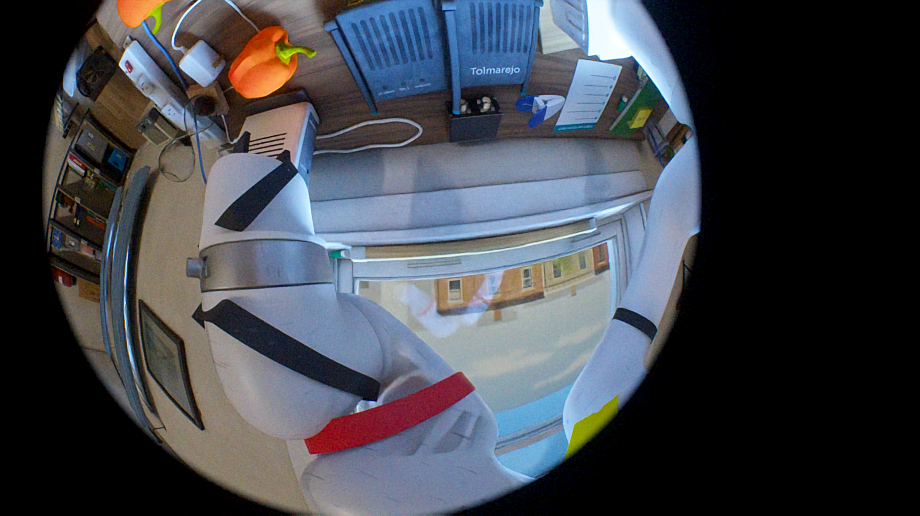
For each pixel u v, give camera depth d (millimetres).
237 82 185
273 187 102
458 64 193
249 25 174
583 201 284
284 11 168
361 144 419
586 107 241
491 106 277
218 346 55
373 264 449
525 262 372
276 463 157
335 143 415
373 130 379
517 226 294
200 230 511
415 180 412
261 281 71
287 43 195
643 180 217
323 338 75
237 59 166
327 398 58
